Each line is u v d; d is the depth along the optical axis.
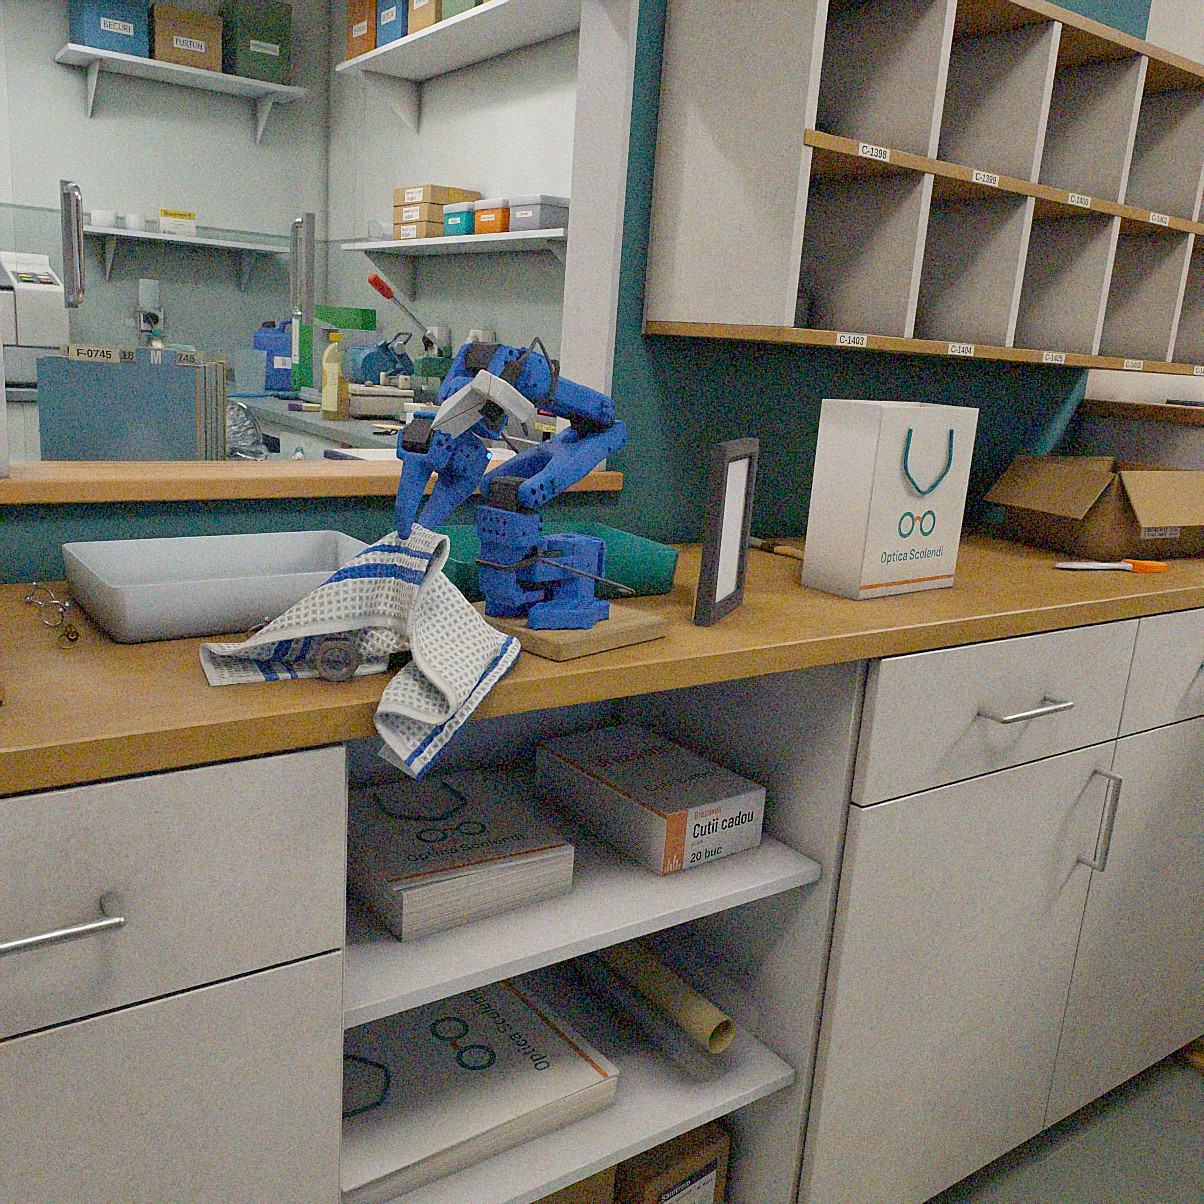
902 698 1.163
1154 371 1.638
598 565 1.010
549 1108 1.127
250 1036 0.805
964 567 1.495
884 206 1.319
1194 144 1.596
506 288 3.226
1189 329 1.816
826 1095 1.251
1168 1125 1.760
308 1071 0.841
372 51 3.278
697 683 0.982
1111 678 1.405
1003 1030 1.454
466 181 3.374
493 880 1.042
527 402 0.805
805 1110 1.270
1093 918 1.528
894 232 1.310
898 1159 1.375
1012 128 1.393
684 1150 1.310
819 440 1.259
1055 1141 1.704
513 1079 1.154
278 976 0.807
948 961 1.336
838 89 1.364
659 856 1.151
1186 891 1.684
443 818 1.126
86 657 0.844
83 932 0.679
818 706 1.193
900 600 1.258
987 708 1.259
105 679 0.798
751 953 1.316
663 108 1.334
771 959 1.287
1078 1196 1.593
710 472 1.042
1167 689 1.499
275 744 0.762
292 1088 0.836
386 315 3.922
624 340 1.393
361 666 0.860
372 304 4.014
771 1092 1.248
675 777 1.238
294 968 0.813
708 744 1.353
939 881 1.284
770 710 1.256
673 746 1.334
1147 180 1.656
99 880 0.715
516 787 1.353
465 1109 1.105
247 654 0.833
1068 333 1.565
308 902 0.807
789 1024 1.270
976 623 1.205
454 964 0.966
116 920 0.691
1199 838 1.667
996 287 1.428
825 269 1.404
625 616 1.019
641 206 1.362
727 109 1.242
